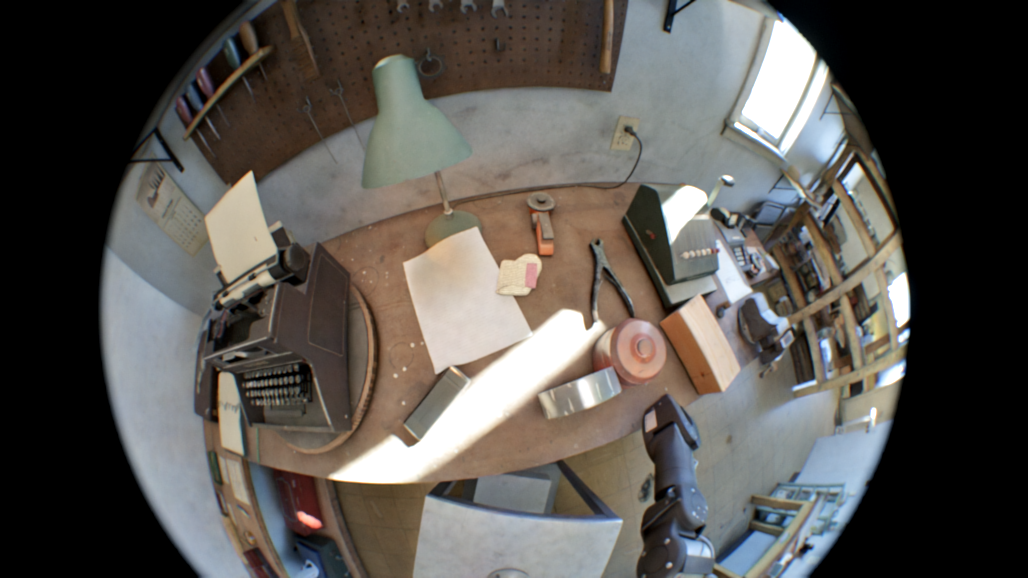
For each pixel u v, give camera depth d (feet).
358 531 2.857
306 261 1.074
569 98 1.284
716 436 3.373
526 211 1.992
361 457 1.254
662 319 1.577
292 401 1.030
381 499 3.245
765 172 1.785
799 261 3.247
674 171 2.048
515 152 1.734
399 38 0.618
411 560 2.676
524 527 1.191
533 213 1.831
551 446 1.293
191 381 1.358
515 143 1.648
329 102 0.824
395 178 0.629
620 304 1.634
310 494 2.587
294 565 1.399
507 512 1.300
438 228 1.826
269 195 1.229
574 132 1.596
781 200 2.409
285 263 0.884
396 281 1.762
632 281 1.705
